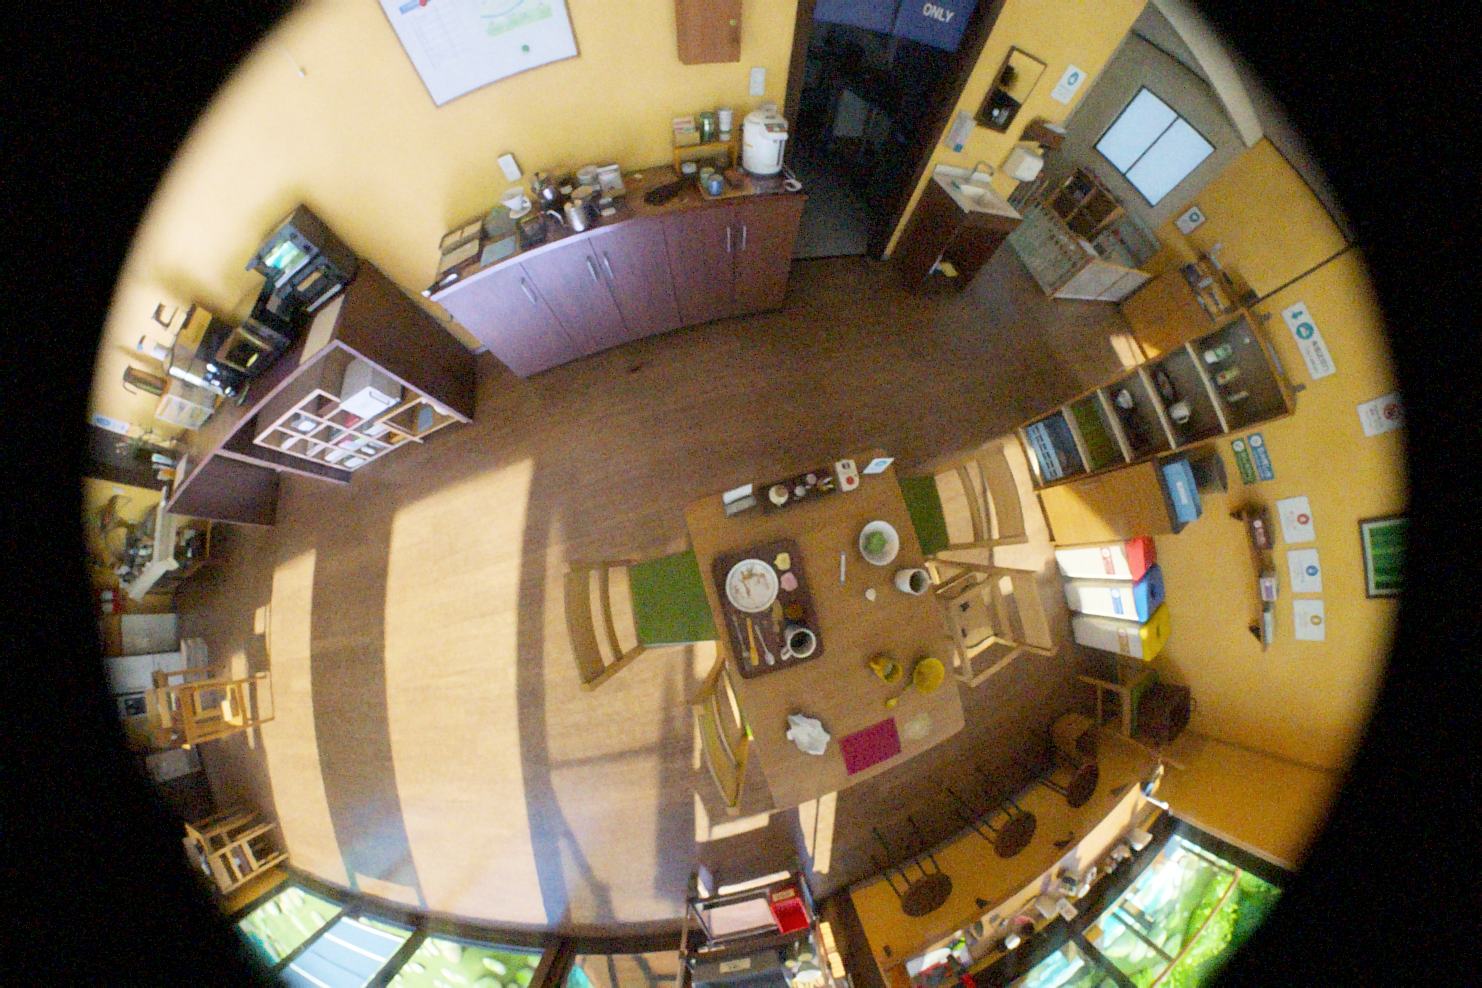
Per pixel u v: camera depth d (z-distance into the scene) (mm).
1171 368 937
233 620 1178
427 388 1322
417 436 1601
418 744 1274
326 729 1172
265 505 1368
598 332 1632
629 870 1223
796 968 750
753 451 1764
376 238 819
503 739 1352
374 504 1570
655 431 1762
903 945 782
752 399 1829
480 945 852
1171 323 1833
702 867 1257
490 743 1338
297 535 1456
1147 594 1123
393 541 1533
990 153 1228
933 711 859
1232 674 696
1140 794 729
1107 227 2188
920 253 1832
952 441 1848
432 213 888
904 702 864
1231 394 623
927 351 1985
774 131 900
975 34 577
